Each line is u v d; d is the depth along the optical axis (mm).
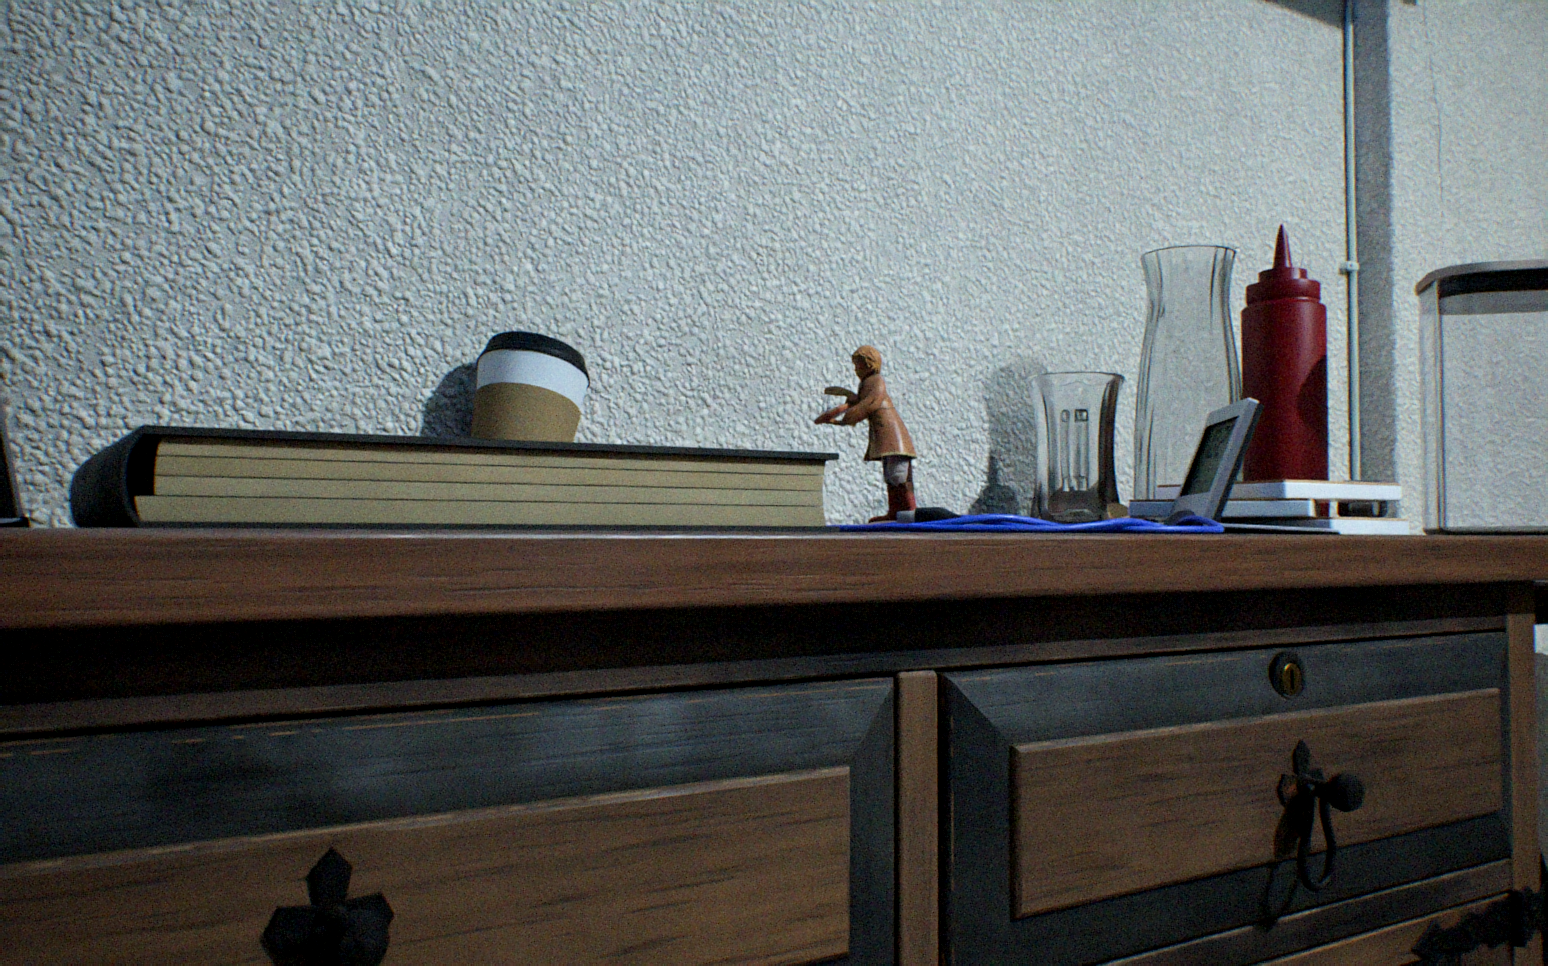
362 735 416
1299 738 675
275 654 406
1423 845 744
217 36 737
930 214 1030
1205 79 1226
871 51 1002
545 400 767
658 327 890
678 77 905
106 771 375
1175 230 1195
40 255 685
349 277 774
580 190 860
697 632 490
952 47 1049
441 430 803
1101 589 577
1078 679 598
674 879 468
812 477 550
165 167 720
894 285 1007
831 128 978
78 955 362
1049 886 572
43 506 682
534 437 761
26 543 347
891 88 1012
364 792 412
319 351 763
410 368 793
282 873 393
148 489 439
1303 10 1316
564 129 855
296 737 405
